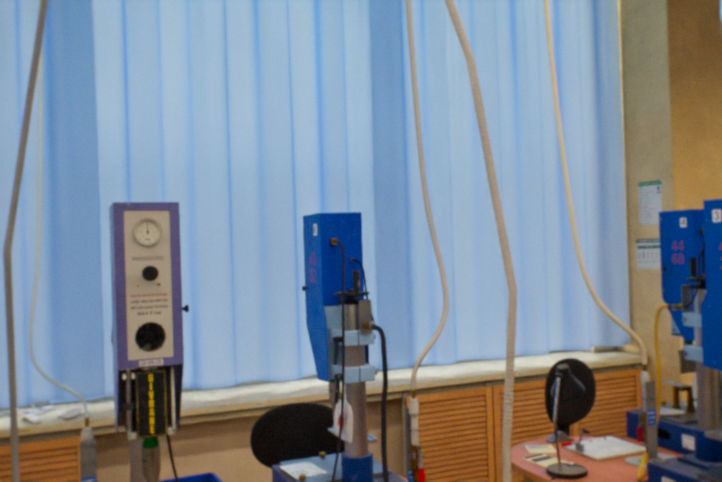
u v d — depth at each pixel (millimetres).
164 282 1567
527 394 4721
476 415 4388
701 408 2294
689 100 4745
